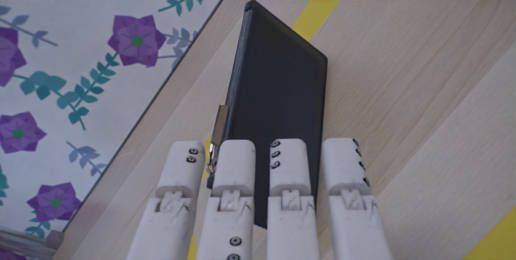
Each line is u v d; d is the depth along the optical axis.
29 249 0.596
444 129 0.216
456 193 0.197
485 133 0.198
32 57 0.493
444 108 0.221
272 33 0.273
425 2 0.264
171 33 0.530
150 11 0.510
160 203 0.141
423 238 0.200
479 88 0.211
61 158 0.563
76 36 0.497
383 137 0.244
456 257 0.184
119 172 0.550
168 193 0.147
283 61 0.273
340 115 0.279
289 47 0.281
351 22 0.313
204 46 0.513
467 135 0.205
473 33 0.227
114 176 0.558
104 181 0.580
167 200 0.143
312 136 0.270
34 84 0.508
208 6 0.529
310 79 0.287
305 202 0.136
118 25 0.506
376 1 0.301
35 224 0.598
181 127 0.463
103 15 0.495
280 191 0.147
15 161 0.545
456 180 0.199
